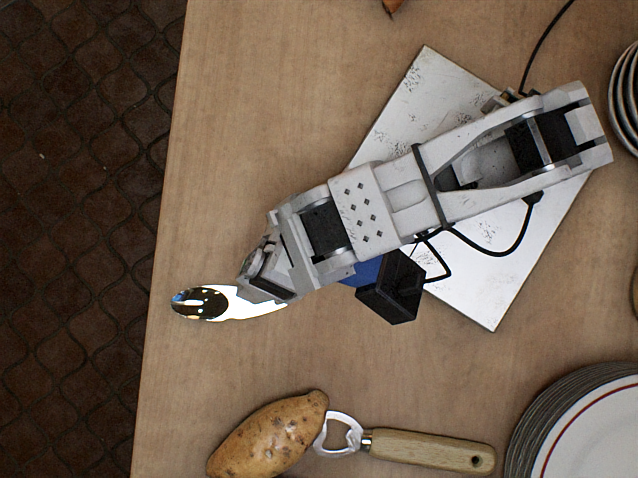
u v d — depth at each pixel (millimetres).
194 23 746
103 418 1615
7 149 1642
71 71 1651
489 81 746
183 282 734
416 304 598
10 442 1611
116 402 1617
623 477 640
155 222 1637
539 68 747
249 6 747
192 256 735
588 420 633
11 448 1610
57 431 1613
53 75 1651
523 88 746
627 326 735
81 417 1616
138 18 1658
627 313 736
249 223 737
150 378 729
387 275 585
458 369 732
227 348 731
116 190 1639
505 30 748
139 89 1651
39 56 1652
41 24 1657
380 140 727
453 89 730
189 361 730
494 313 720
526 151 482
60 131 1645
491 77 746
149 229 1637
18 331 1624
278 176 739
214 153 740
